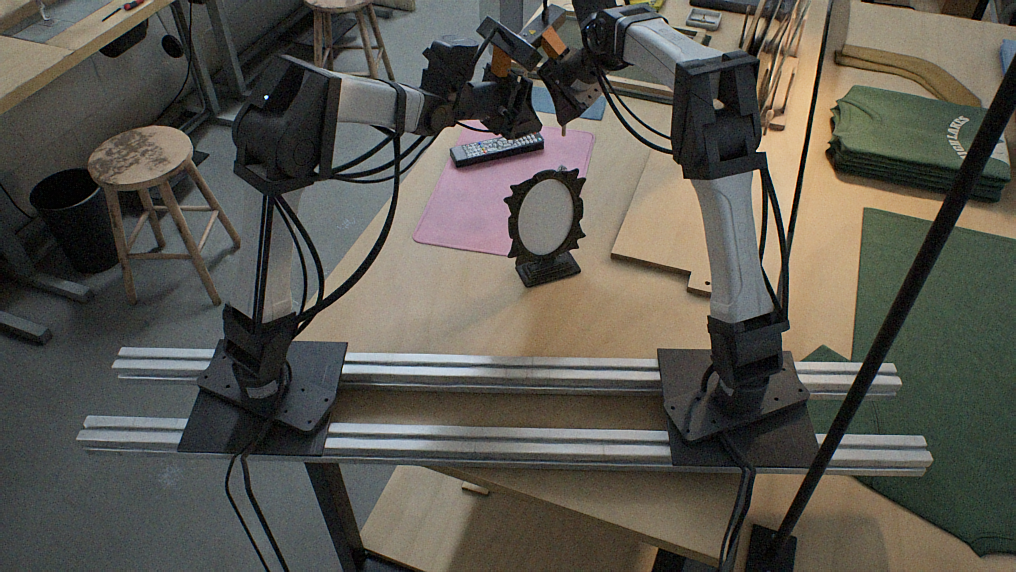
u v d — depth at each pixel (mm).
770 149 1560
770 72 1743
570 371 1105
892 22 2132
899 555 1024
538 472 1033
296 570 1864
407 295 1274
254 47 3621
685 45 941
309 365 1110
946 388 1216
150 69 3207
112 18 2339
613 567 1553
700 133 893
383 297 1272
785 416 1037
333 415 1103
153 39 3180
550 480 1024
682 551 963
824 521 1061
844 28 2106
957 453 1130
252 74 3449
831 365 1106
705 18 1973
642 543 1589
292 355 1124
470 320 1233
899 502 1077
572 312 1243
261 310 927
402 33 3848
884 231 1490
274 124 863
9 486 2033
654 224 1378
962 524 1048
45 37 2256
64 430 2162
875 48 2024
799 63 1810
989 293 1366
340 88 877
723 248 938
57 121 2837
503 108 1163
